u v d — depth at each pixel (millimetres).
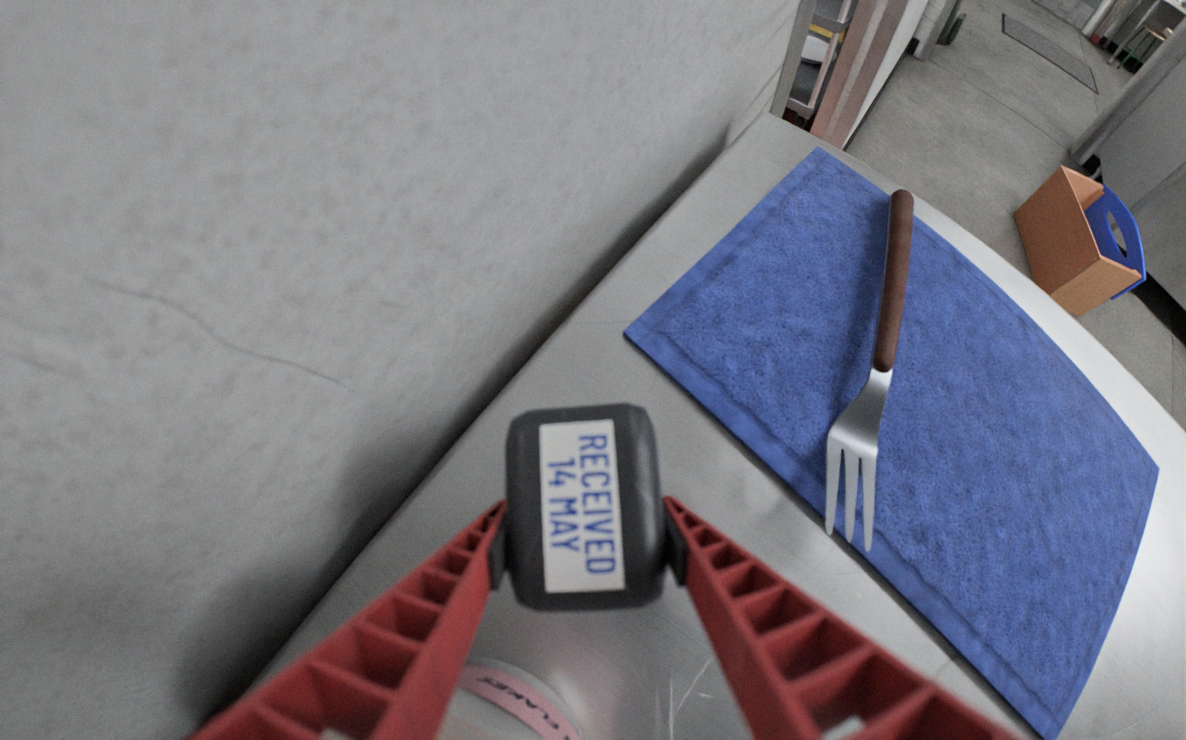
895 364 171
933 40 1504
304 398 117
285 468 125
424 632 58
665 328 189
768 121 242
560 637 149
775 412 170
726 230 211
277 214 79
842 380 172
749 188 221
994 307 175
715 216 215
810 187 213
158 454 80
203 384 84
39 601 56
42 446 51
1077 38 1885
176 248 63
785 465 162
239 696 172
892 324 161
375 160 91
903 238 178
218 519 108
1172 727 72
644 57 146
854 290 187
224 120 58
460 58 90
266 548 136
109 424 65
